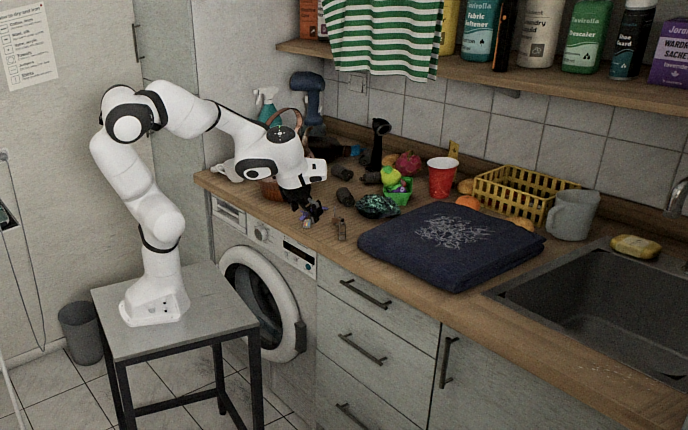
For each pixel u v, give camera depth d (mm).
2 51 2243
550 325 1230
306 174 1566
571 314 1479
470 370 1375
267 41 2143
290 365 2165
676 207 1131
